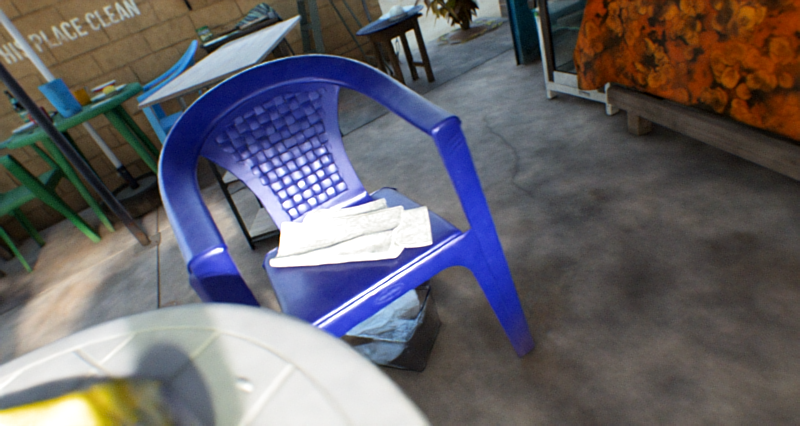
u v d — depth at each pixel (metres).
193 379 0.372
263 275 1.779
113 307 1.964
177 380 0.377
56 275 2.474
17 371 0.472
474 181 0.869
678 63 1.353
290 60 1.048
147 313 0.482
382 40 2.900
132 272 2.191
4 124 2.930
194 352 0.400
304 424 0.299
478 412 1.011
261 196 1.037
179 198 0.827
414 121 0.843
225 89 1.007
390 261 0.885
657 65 1.440
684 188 1.396
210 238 0.707
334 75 1.045
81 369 0.436
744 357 0.921
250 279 1.786
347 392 0.309
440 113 0.821
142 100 2.554
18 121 2.958
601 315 1.115
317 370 0.335
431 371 1.144
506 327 1.037
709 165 1.447
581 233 1.381
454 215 1.688
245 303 0.733
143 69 3.179
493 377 1.072
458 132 0.820
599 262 1.261
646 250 1.241
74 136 3.134
